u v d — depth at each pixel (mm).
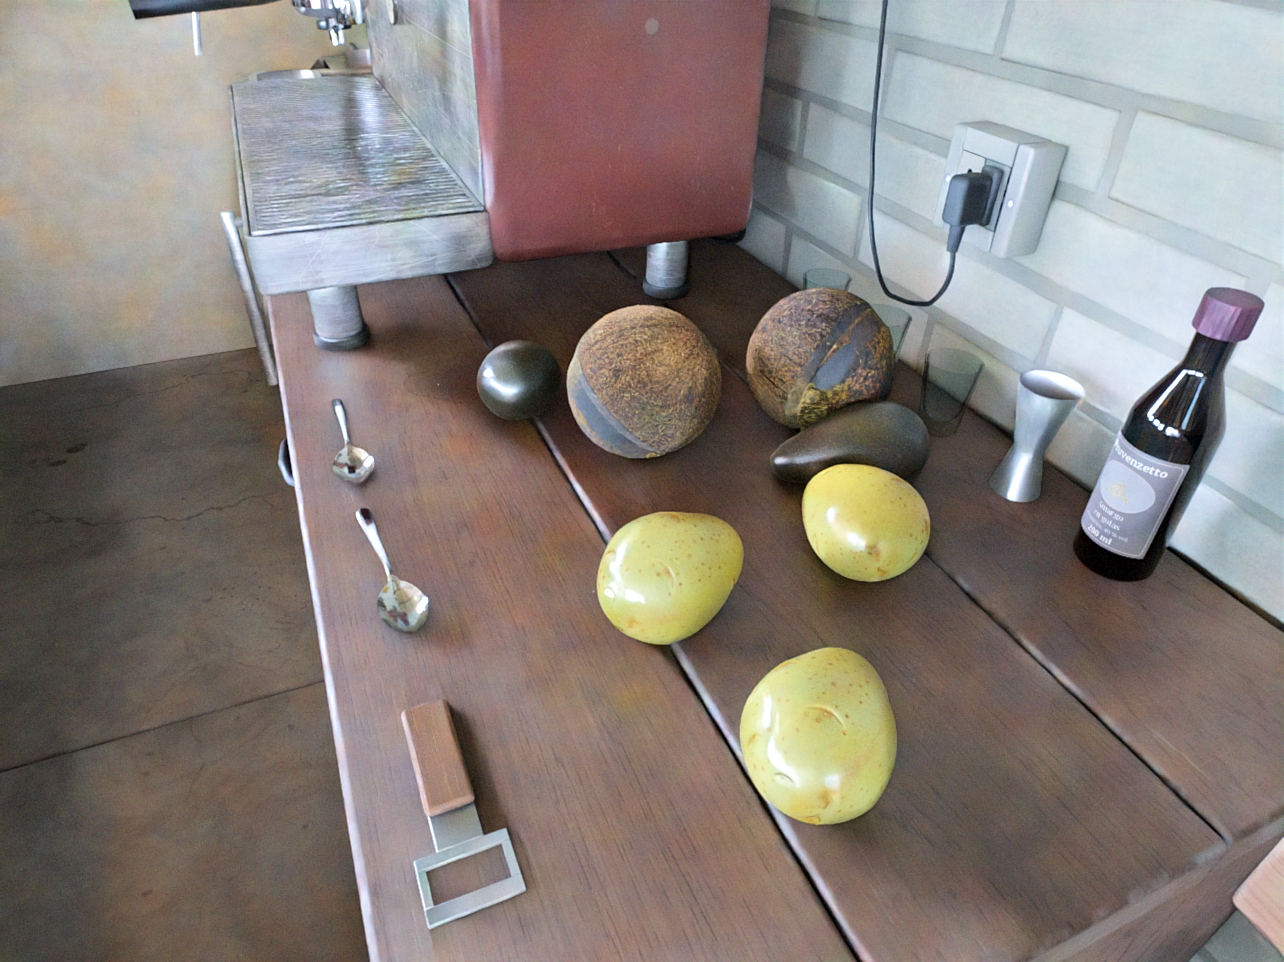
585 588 518
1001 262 660
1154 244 536
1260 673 474
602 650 477
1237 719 447
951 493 610
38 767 1411
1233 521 527
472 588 515
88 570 1812
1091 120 557
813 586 525
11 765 1413
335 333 755
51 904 1224
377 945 342
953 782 412
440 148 847
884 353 607
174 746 1455
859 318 603
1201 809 403
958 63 655
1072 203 588
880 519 484
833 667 381
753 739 372
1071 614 510
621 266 960
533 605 505
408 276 725
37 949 1171
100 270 2379
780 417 641
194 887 1252
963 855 380
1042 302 631
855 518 487
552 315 839
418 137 910
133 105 2193
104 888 1246
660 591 437
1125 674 472
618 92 698
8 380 2440
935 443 664
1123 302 566
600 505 587
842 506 493
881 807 399
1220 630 502
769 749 361
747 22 708
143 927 1202
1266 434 497
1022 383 580
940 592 523
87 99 2146
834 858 378
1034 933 352
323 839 1323
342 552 539
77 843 1303
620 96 700
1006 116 621
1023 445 586
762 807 399
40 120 2130
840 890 366
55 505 1994
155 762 1427
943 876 372
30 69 2063
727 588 466
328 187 758
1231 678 471
